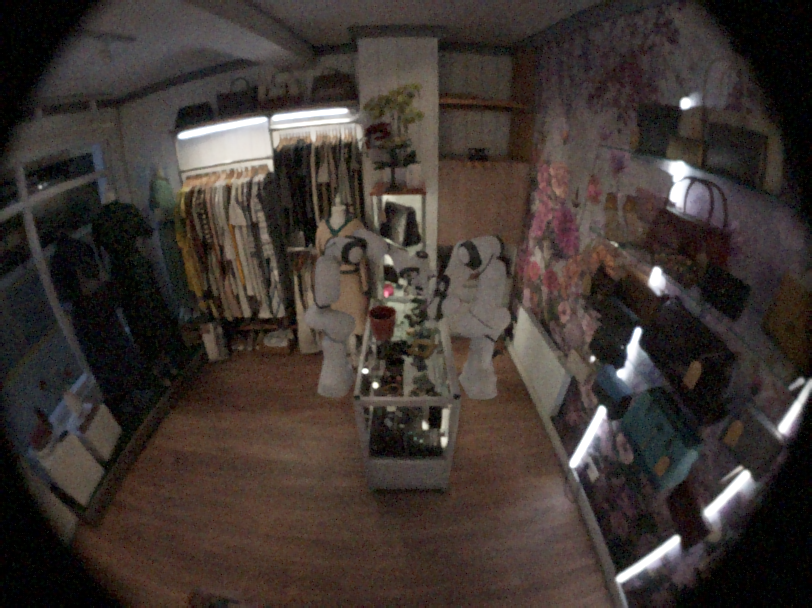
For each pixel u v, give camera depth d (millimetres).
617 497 1314
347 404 2600
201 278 2658
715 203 802
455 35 2065
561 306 2093
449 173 2427
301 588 1300
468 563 1442
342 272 2330
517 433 2263
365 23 1768
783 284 449
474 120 2656
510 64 2406
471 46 2306
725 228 708
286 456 2129
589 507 1547
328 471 2034
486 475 1971
